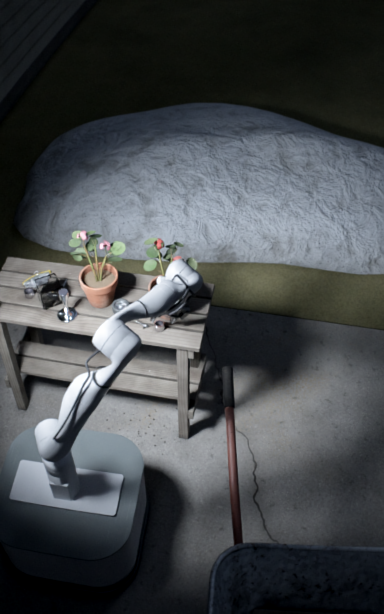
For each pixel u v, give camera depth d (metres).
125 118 3.903
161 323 2.301
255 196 3.369
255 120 3.748
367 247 3.285
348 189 3.390
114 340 1.703
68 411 1.832
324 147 3.503
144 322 2.322
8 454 2.260
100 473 2.208
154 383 2.586
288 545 1.773
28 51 4.479
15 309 2.358
